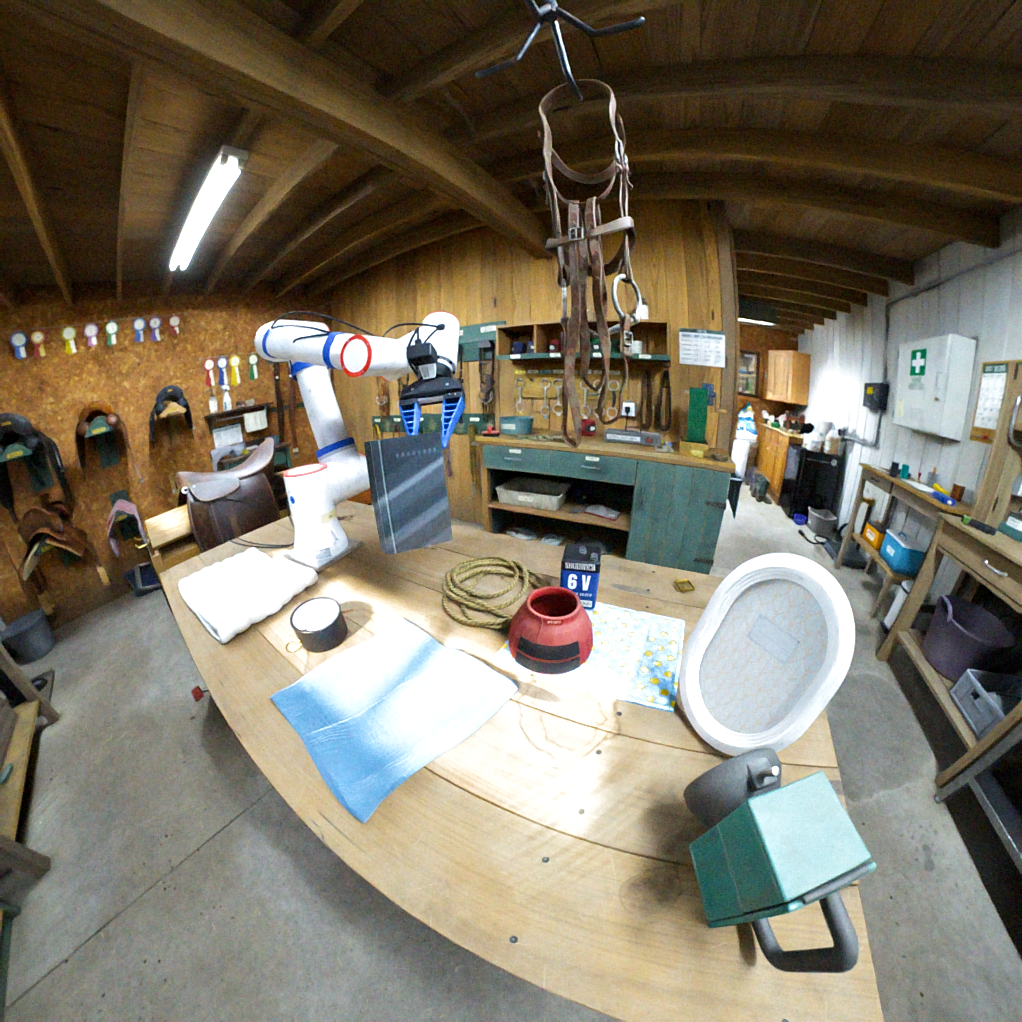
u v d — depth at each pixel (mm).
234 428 2443
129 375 1407
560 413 2329
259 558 728
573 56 466
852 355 2035
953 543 609
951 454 866
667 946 100
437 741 322
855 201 654
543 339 2090
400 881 170
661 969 84
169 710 862
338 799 241
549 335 2163
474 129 843
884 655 950
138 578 694
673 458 1605
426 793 269
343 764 281
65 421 1000
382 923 397
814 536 2408
